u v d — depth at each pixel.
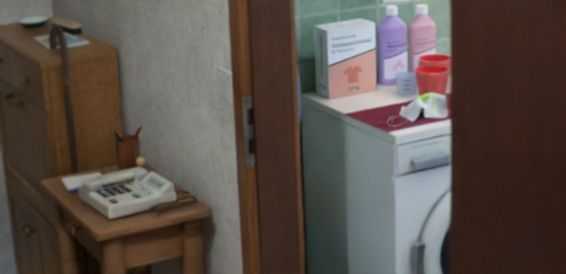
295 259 3.051
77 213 3.131
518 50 1.755
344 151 3.587
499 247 1.902
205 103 3.119
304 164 3.837
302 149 3.927
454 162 2.026
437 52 4.098
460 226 2.036
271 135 2.922
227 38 2.924
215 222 3.206
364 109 3.576
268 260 3.011
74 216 3.132
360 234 3.591
